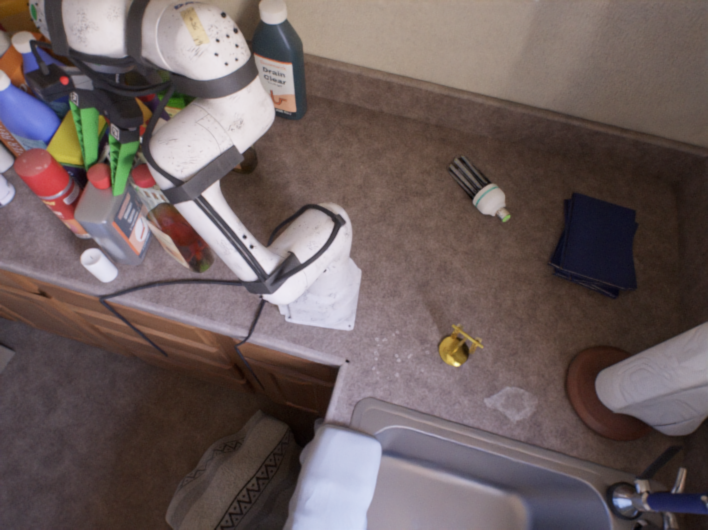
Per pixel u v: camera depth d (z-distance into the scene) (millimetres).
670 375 640
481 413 814
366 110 1108
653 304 916
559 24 832
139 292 889
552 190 1027
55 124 846
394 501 1018
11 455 1590
